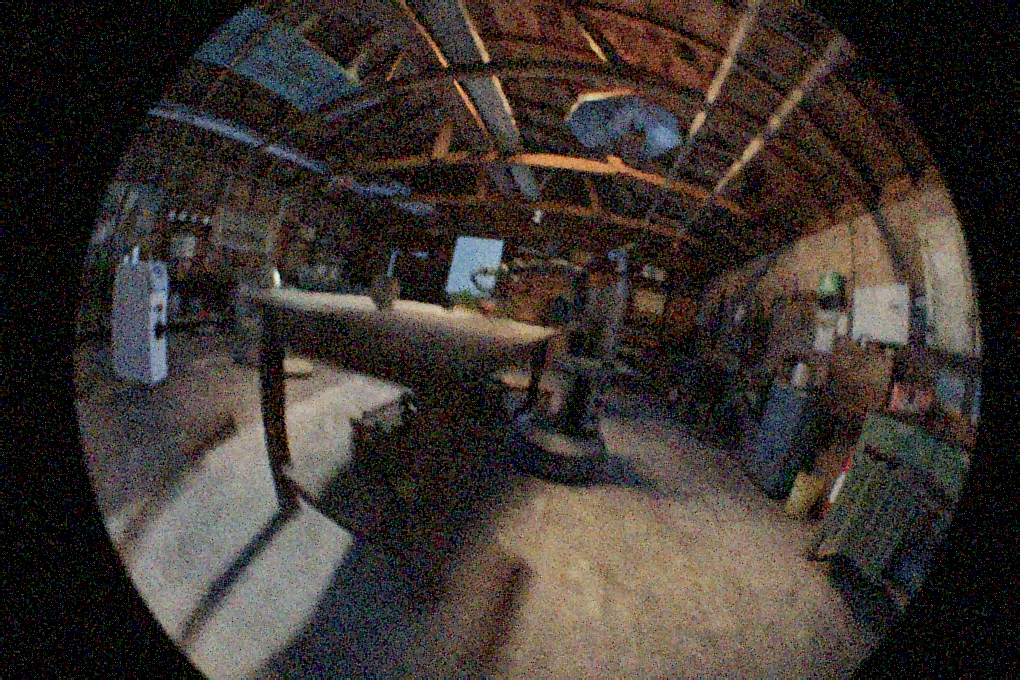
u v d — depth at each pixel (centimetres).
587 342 164.8
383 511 67.2
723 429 263.0
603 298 156.8
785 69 49.1
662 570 83.5
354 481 75.3
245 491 64.4
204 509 42.3
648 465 184.1
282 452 65.9
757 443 172.8
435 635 47.4
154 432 45.2
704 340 403.5
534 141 386.9
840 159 75.2
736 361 294.6
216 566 28.1
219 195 175.1
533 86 239.3
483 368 68.7
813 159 80.2
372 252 547.7
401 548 56.3
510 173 461.6
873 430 56.2
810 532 90.3
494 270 124.3
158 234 92.3
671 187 210.2
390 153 366.6
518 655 45.9
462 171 493.4
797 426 131.0
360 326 39.3
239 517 51.9
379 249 543.7
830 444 116.6
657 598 68.8
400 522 65.3
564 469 142.5
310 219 373.4
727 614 54.2
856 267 101.1
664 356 468.9
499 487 131.0
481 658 14.7
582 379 164.8
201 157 107.9
